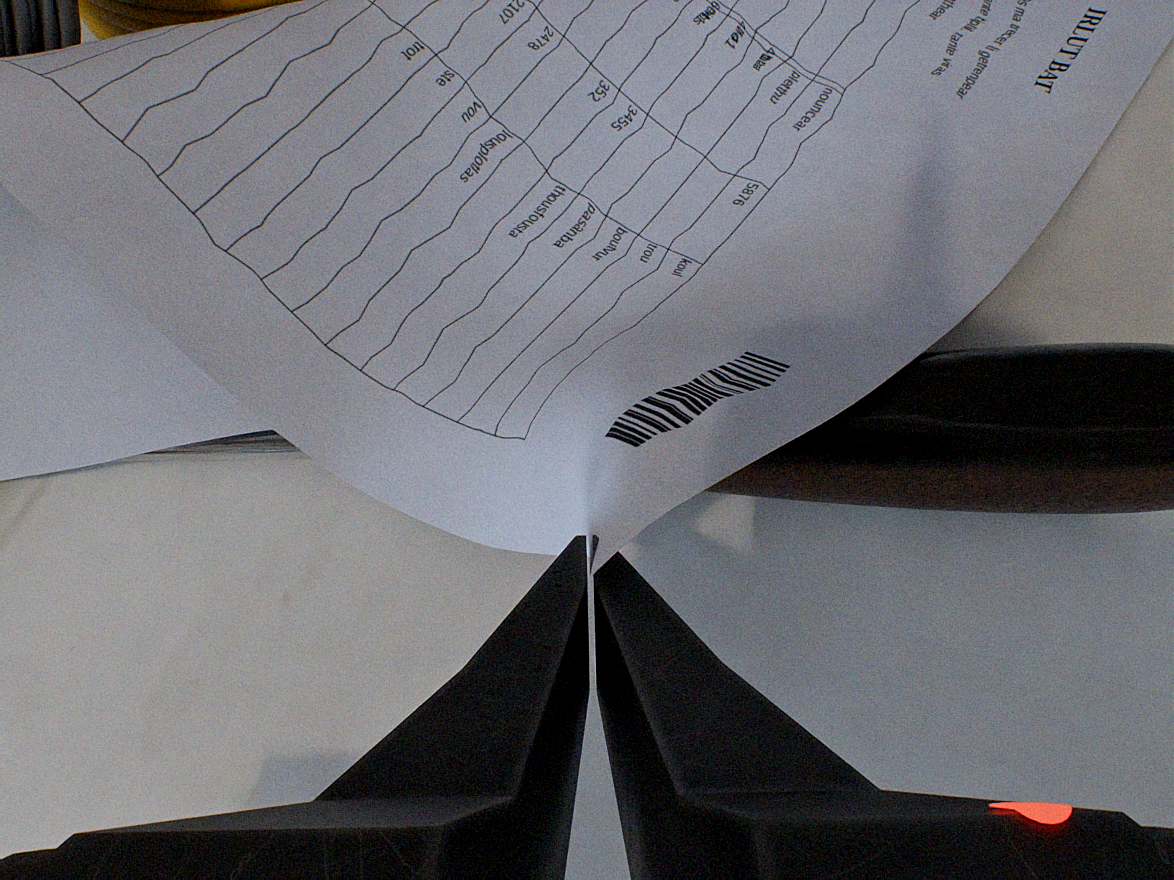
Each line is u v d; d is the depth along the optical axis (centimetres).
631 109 19.5
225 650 16.2
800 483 14.7
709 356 14.9
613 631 9.7
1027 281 17.7
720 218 18.9
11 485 18.2
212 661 16.1
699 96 19.8
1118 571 15.1
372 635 16.0
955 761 14.1
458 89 18.3
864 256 17.6
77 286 18.6
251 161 16.3
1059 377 13.9
